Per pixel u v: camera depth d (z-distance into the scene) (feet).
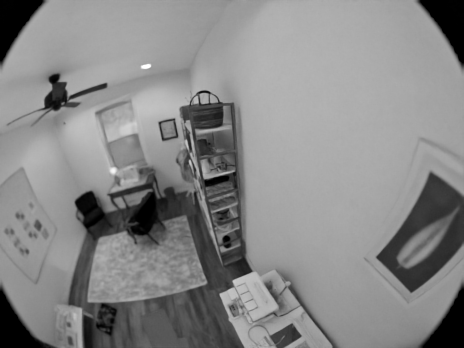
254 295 1.877
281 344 1.418
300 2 0.707
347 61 0.754
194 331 3.145
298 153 1.833
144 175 8.964
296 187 2.043
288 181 2.196
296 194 2.076
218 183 4.332
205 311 3.935
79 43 1.080
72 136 5.829
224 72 3.203
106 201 8.904
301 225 2.091
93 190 8.065
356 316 0.886
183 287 4.831
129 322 2.881
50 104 1.600
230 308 2.311
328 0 0.450
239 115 3.180
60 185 5.225
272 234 3.129
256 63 1.975
